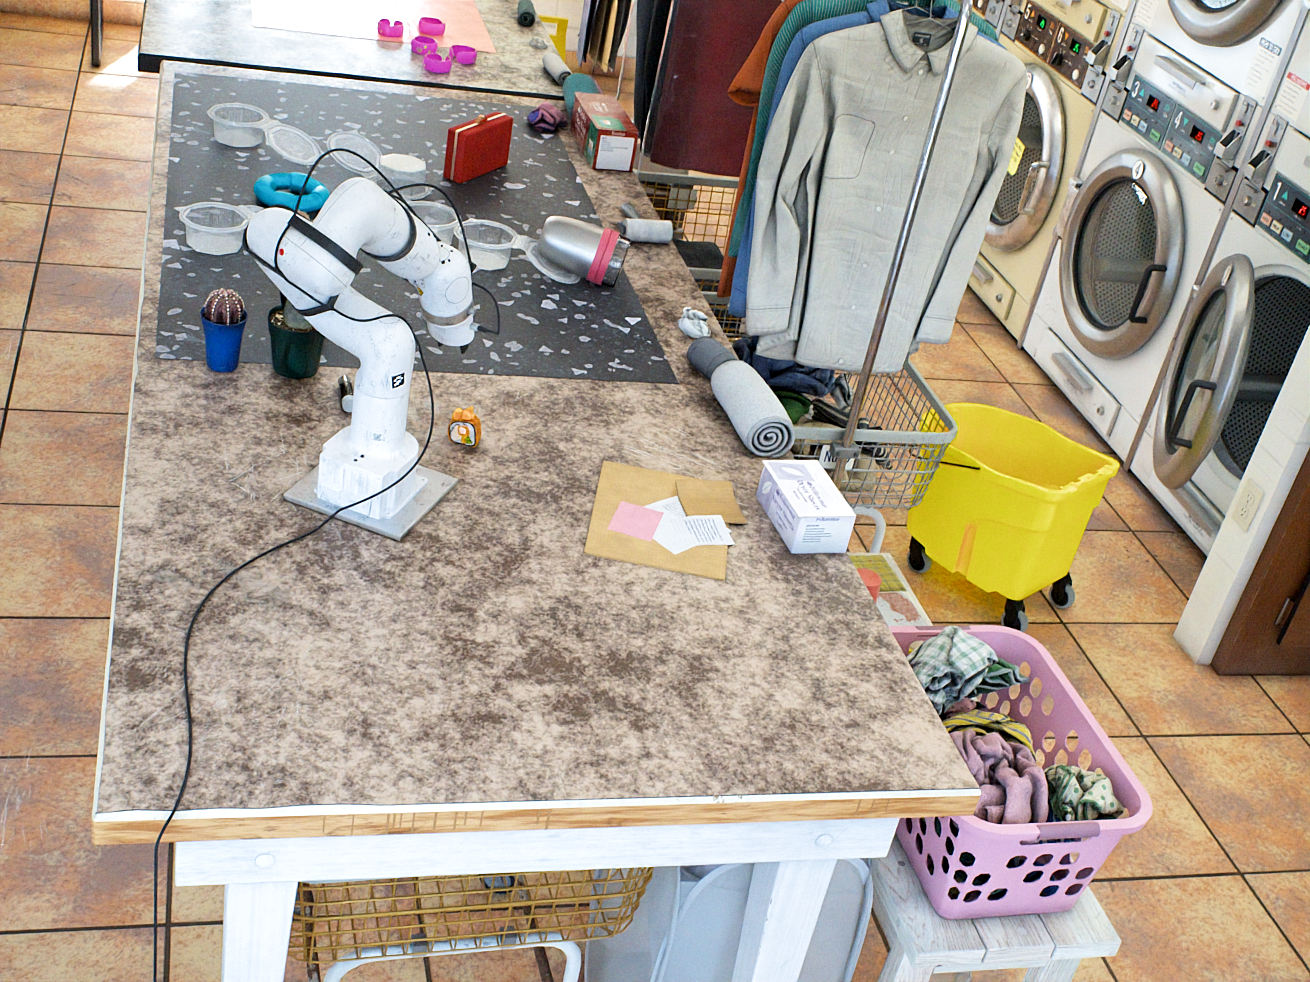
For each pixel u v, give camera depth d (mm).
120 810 1749
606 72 6954
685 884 2343
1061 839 2445
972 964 2435
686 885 2344
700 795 1941
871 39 2951
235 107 3633
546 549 2334
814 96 2978
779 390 3683
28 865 2819
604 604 2243
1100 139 5073
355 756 1889
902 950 2469
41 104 5841
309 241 2040
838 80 2977
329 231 2034
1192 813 3535
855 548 4230
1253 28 4318
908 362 3654
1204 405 4005
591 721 2022
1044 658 2689
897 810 2030
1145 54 4813
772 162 3038
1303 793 3671
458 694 2019
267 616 2084
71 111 5840
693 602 2287
